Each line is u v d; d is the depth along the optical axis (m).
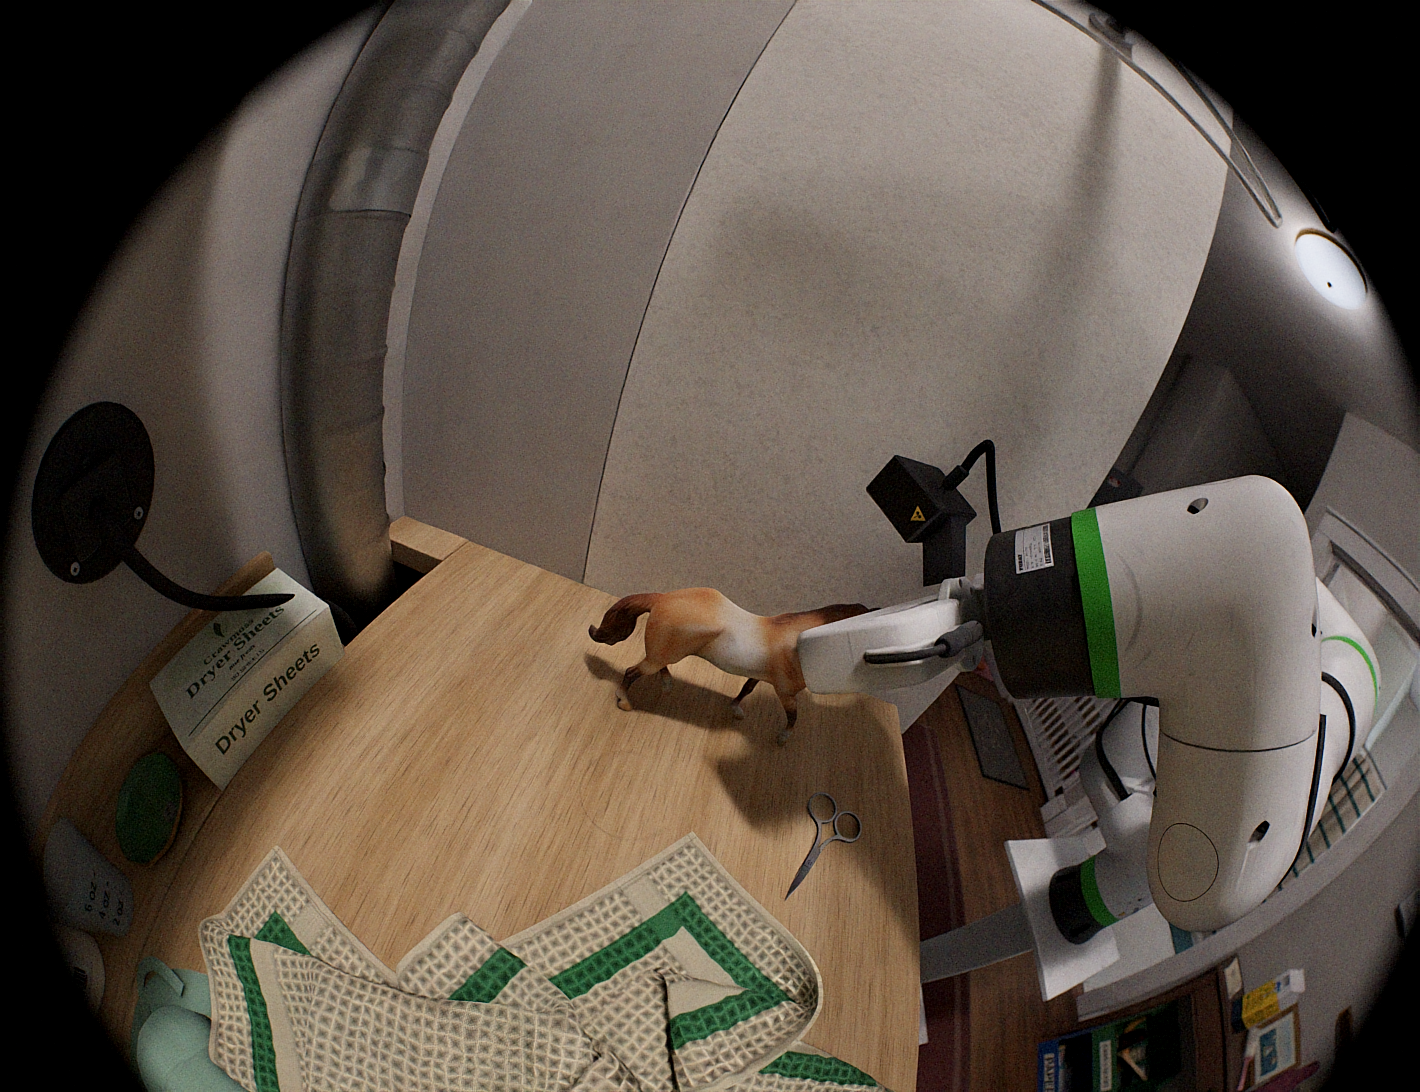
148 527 0.086
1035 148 0.105
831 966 0.250
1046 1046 0.790
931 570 0.244
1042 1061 0.755
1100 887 0.424
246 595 0.187
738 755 0.369
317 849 0.172
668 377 0.315
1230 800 0.085
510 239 0.230
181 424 0.087
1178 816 0.114
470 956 0.170
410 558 0.415
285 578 0.236
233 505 0.175
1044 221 0.155
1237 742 0.085
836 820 0.347
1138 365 0.203
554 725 0.325
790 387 0.307
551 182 0.193
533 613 0.404
